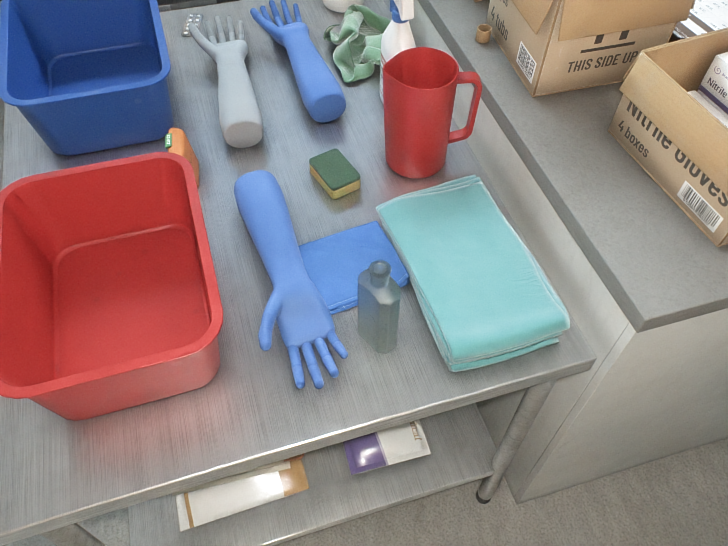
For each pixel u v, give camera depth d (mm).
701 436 1624
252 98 1247
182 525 1316
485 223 1053
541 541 1570
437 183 1197
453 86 1059
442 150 1169
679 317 913
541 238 1131
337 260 1078
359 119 1307
